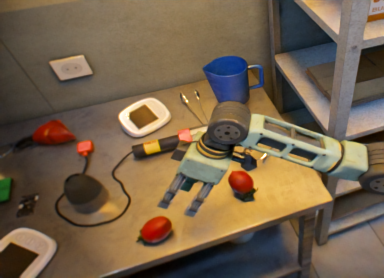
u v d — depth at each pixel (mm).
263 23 1252
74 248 868
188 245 870
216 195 971
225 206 947
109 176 1022
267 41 1315
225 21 1193
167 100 1255
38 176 1025
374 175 711
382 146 753
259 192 977
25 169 1044
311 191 977
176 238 883
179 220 919
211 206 947
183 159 703
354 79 873
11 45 1008
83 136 1136
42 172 1035
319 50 1375
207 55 1266
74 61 1093
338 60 840
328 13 878
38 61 1068
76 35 1052
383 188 737
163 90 1295
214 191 981
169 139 1064
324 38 1402
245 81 1167
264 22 1250
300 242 1215
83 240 883
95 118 1195
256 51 1330
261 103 1238
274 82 1437
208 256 1399
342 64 828
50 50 1057
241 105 715
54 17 994
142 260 845
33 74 1091
